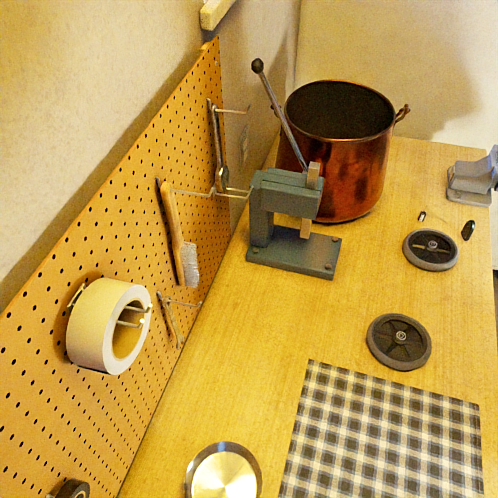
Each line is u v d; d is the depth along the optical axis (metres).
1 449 0.479
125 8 0.560
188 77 0.726
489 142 1.747
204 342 1.105
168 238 0.790
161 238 0.760
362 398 1.014
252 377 1.047
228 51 0.956
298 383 1.037
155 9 0.629
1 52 0.397
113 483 0.803
